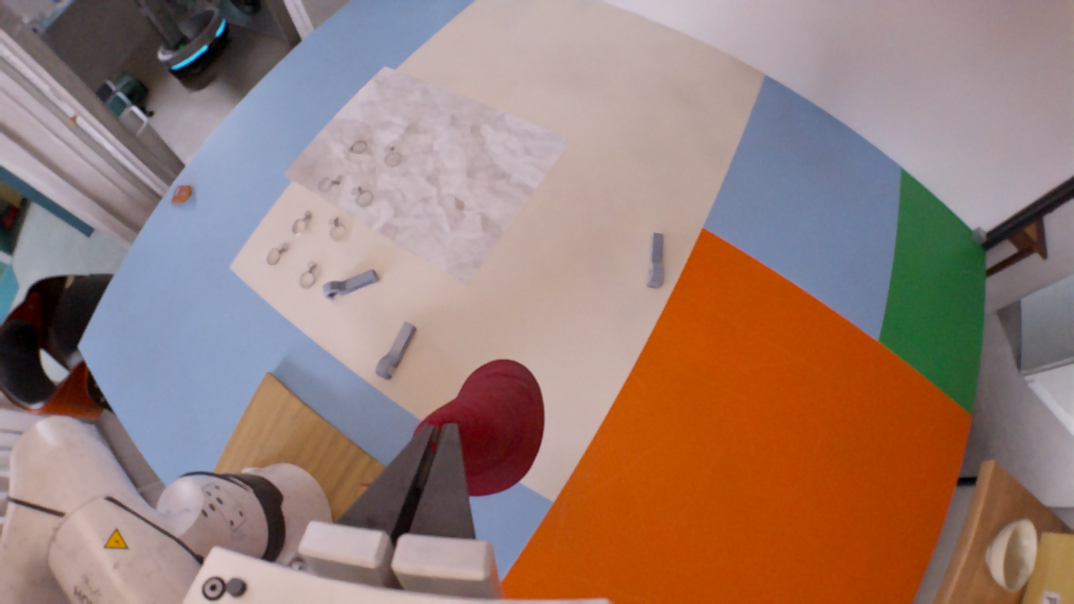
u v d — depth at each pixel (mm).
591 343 604
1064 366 1125
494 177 689
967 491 570
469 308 621
